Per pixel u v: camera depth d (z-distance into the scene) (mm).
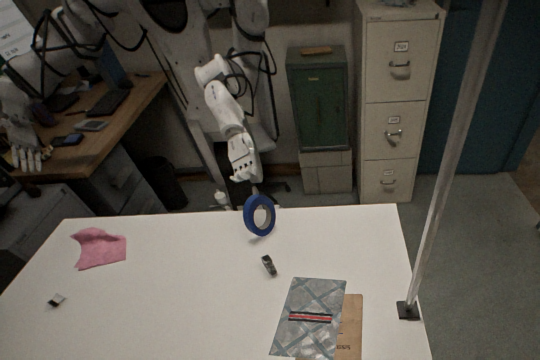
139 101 1537
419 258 536
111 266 816
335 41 1791
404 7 1416
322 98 1756
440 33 1408
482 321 1603
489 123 2115
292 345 657
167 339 675
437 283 1768
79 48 834
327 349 649
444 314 1634
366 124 1735
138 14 680
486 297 1699
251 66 910
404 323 688
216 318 706
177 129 2141
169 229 906
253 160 760
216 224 916
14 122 952
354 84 1946
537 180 2391
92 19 700
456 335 1554
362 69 1504
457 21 1657
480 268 1833
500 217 2122
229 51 844
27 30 1380
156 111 2033
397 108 1674
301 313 708
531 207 2184
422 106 1676
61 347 667
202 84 731
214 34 1721
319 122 1837
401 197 2199
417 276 582
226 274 790
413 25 1375
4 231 977
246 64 887
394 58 1476
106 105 1459
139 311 723
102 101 1491
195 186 2431
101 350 661
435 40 1429
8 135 962
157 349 660
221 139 994
